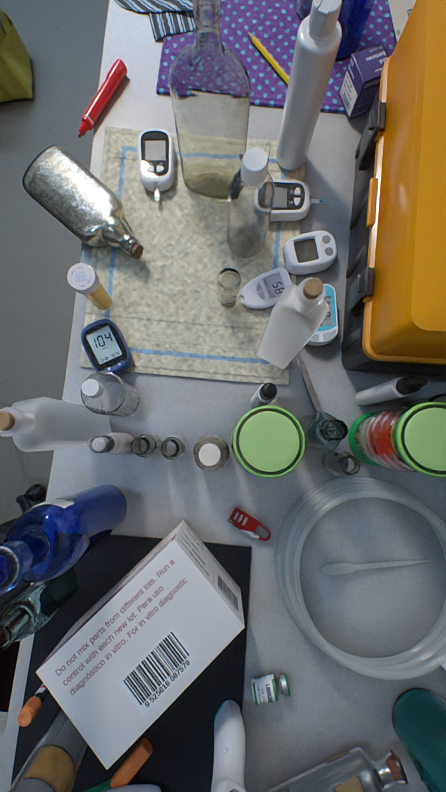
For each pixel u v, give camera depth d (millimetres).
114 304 477
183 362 465
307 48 354
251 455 323
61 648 343
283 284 464
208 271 481
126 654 341
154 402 462
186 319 473
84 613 427
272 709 414
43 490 1265
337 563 433
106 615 346
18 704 419
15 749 413
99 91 501
